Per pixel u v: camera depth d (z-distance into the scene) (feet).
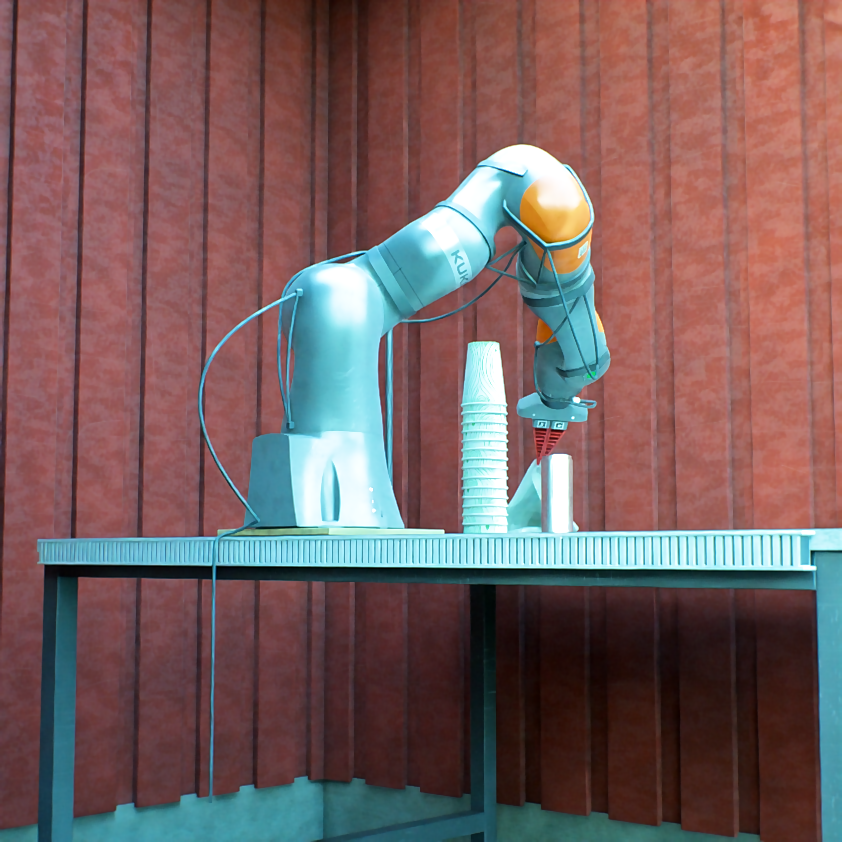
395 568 6.997
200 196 12.875
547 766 11.801
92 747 11.598
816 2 10.757
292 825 13.197
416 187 13.304
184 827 12.282
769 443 10.687
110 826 11.726
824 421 10.478
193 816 12.360
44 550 8.779
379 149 13.566
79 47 12.001
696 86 11.321
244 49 13.295
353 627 13.420
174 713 12.228
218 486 12.742
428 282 8.034
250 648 12.984
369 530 7.544
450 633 12.579
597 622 11.653
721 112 11.169
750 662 10.732
